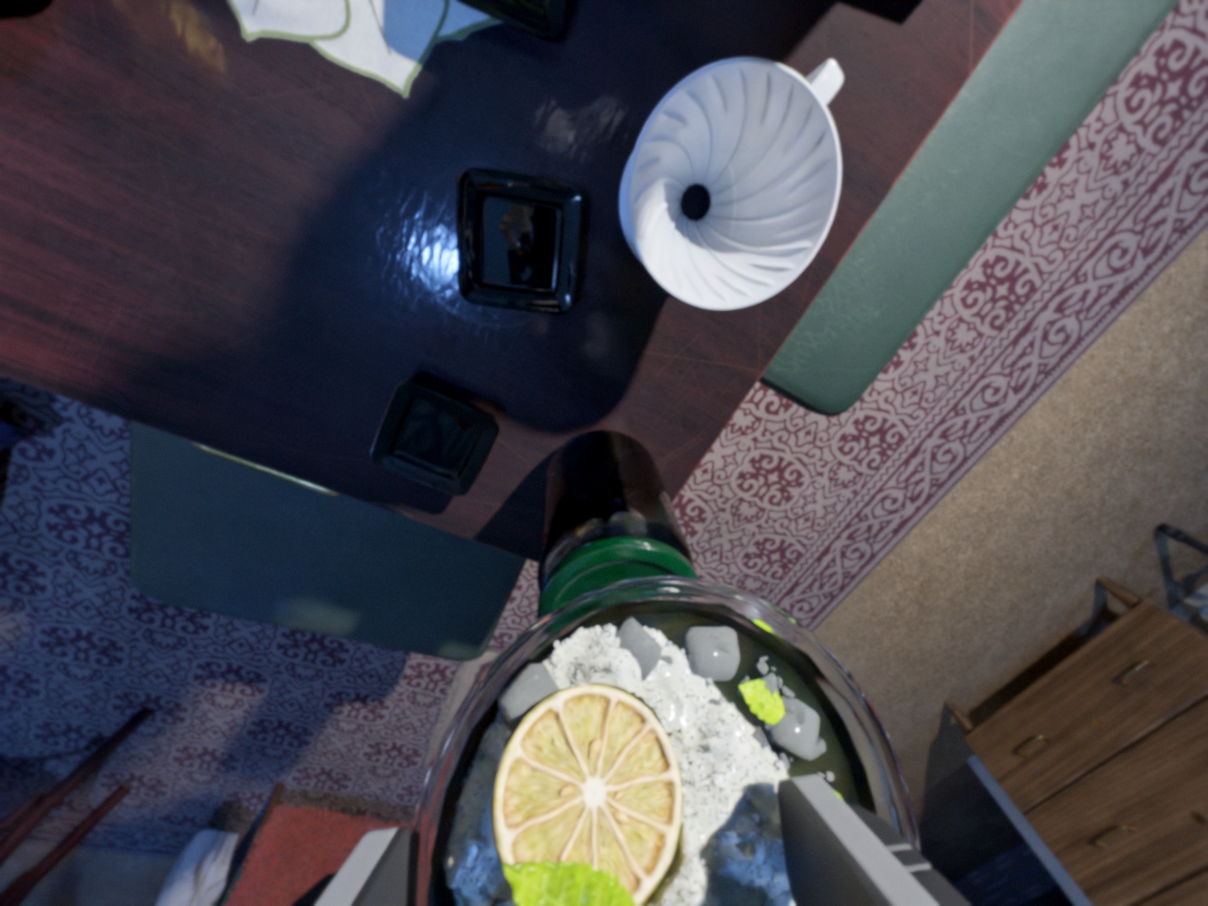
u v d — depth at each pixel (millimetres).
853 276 487
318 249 274
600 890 66
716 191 266
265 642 1173
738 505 1128
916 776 1853
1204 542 1379
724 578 1236
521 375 322
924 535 1247
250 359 299
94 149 243
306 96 242
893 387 1023
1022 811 1322
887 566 1287
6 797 1341
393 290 289
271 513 544
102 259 266
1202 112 830
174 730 1286
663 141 210
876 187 290
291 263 276
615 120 260
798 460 1086
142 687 1200
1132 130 832
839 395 556
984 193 465
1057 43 411
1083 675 1322
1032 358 1025
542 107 254
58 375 292
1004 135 441
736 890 80
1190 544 1259
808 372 537
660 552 217
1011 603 1417
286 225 267
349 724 1349
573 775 78
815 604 1319
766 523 1164
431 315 298
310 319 292
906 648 1465
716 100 206
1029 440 1136
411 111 249
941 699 1618
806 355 526
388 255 280
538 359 318
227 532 550
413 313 296
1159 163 863
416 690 1312
